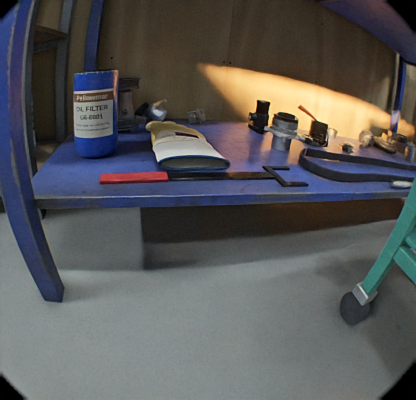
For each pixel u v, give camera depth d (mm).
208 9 675
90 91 377
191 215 676
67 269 446
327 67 863
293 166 518
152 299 423
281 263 539
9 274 386
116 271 469
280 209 750
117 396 243
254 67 824
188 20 688
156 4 631
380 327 356
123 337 341
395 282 470
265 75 847
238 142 621
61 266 449
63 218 592
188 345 347
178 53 748
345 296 397
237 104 889
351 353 316
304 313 413
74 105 398
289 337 365
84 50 660
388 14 401
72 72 690
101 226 588
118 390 253
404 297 418
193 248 561
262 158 536
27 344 269
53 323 327
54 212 608
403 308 388
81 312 365
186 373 299
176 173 410
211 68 800
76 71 692
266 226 664
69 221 585
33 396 186
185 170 431
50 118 750
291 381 285
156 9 642
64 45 596
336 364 301
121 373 281
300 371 300
